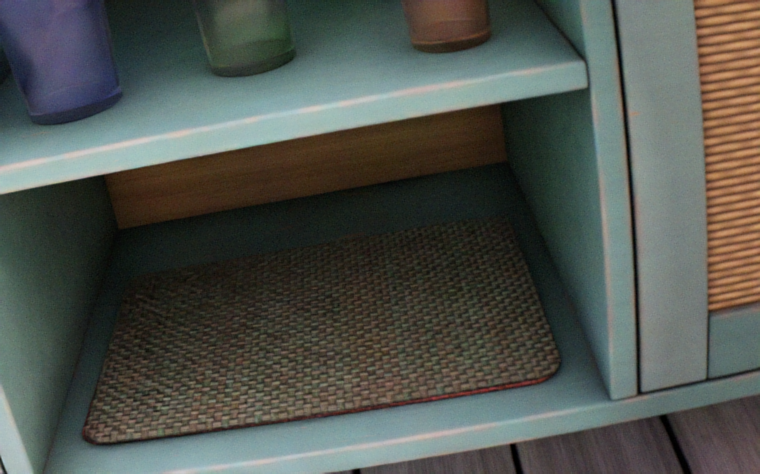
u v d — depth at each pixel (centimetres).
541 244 91.4
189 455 78.0
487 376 75.6
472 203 101.5
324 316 88.8
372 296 89.6
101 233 108.8
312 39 75.9
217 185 113.1
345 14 79.7
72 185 101.5
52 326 88.6
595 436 94.5
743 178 62.6
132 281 102.9
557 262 85.6
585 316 76.0
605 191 63.6
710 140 61.8
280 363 84.3
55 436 84.4
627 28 59.0
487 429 72.2
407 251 94.8
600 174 63.3
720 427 89.9
